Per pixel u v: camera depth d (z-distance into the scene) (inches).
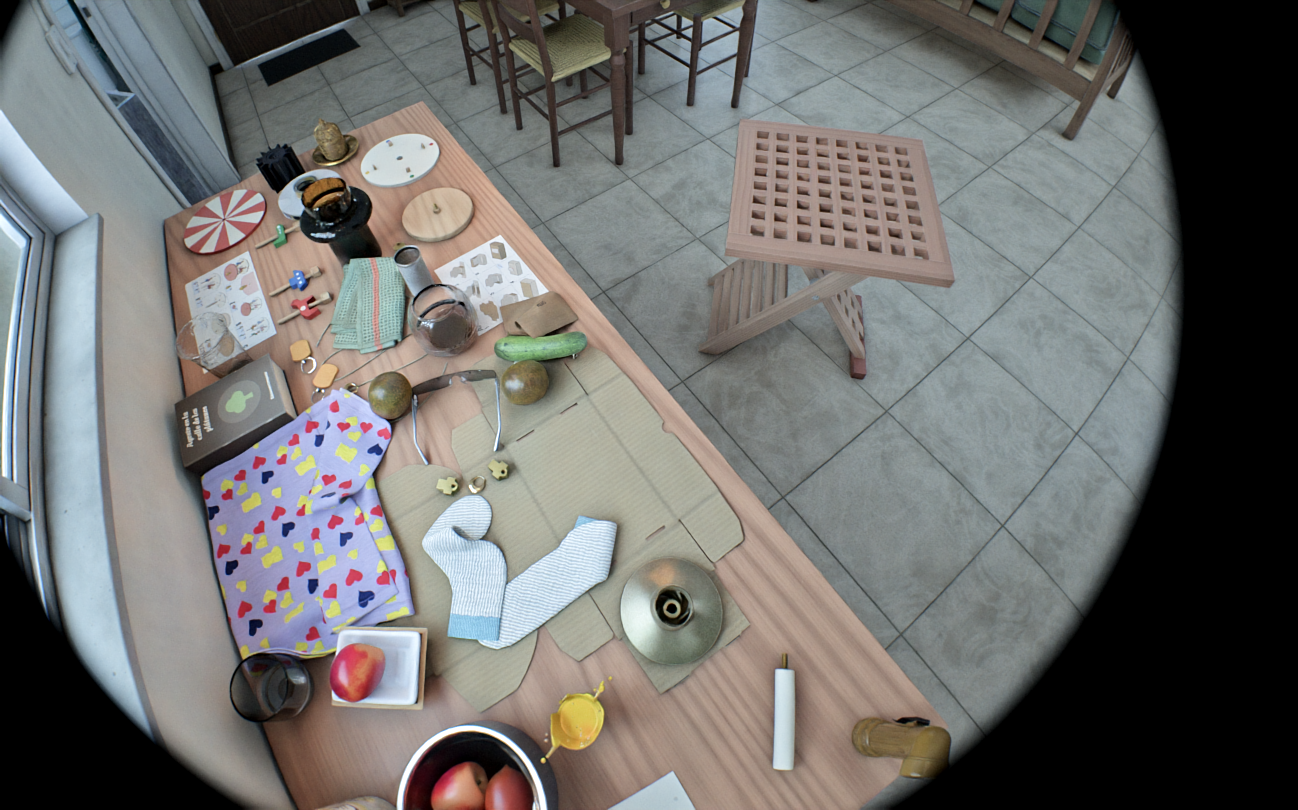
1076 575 47.70
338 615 27.08
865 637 25.12
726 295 70.60
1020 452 57.27
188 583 26.92
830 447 60.74
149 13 88.18
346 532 30.59
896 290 73.09
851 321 64.03
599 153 97.20
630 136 99.41
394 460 33.64
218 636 26.64
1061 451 56.48
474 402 35.67
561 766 23.09
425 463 33.05
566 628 26.92
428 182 50.18
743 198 51.98
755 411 64.43
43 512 22.10
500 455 33.13
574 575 28.32
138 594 22.50
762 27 120.61
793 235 48.51
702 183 89.85
